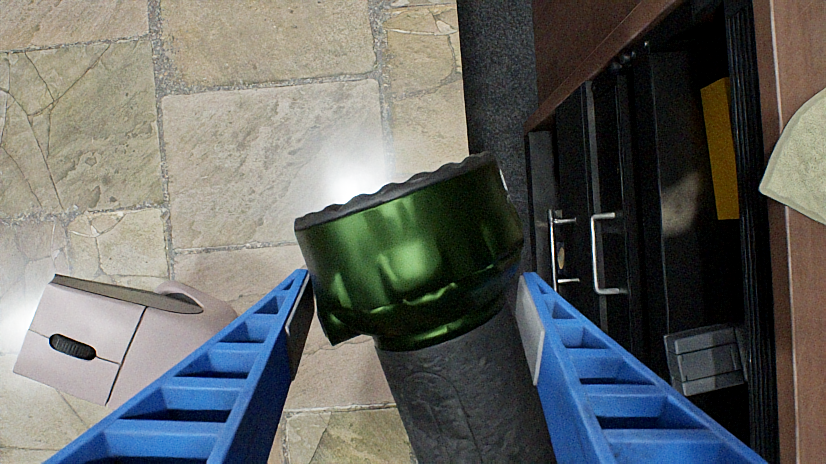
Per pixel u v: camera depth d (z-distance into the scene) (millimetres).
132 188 358
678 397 108
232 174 358
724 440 97
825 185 336
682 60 538
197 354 120
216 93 358
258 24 357
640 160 582
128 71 358
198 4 358
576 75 757
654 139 544
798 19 342
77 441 94
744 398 538
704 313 538
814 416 342
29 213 358
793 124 337
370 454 357
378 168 357
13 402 359
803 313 342
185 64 358
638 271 631
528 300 149
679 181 538
